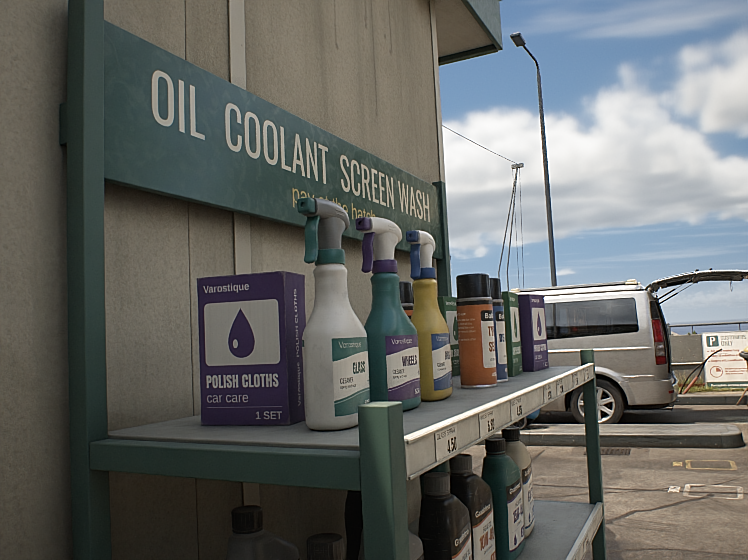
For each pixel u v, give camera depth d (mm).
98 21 753
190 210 940
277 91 1169
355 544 1058
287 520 1094
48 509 696
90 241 722
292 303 769
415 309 961
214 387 772
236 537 789
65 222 747
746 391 10350
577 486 5414
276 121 1092
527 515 1336
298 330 779
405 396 816
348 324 702
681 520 4298
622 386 8150
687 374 11319
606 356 8273
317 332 686
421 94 1826
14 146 694
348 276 1356
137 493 810
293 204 1119
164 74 859
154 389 851
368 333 815
